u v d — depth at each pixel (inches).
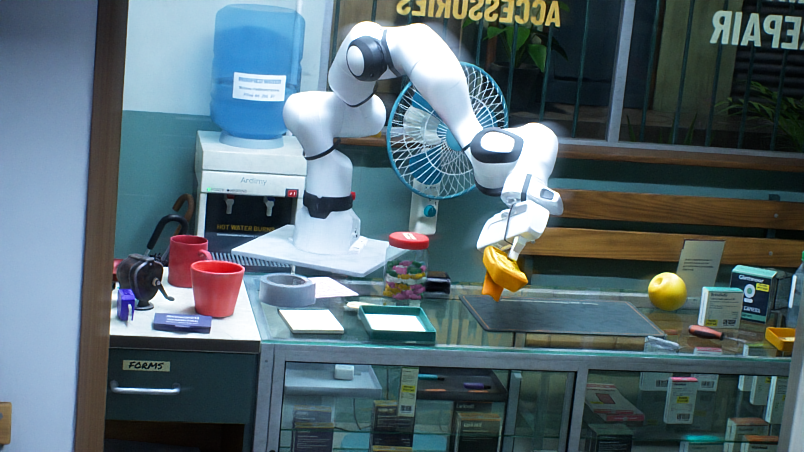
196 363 127.84
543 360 132.67
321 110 156.97
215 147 194.12
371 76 146.92
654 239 216.54
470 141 144.29
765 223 218.75
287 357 129.06
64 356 67.19
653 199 215.22
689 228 220.18
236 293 132.86
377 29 151.17
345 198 160.06
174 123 205.06
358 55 146.25
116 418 127.76
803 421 79.67
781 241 219.75
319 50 206.08
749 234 221.88
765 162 217.28
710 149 220.61
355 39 147.10
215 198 198.52
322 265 155.86
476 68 196.28
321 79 209.37
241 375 128.70
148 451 143.49
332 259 158.43
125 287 132.34
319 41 205.81
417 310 137.98
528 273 215.45
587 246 215.15
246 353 128.55
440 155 211.92
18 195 65.35
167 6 201.58
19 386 67.16
